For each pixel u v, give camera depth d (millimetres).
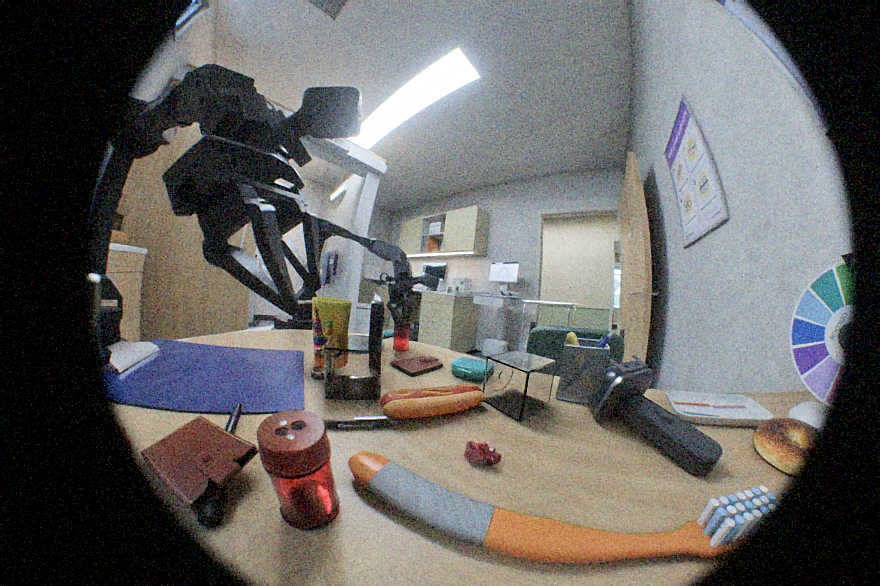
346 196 2237
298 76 988
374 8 614
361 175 1857
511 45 923
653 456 116
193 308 609
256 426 106
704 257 539
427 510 78
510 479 124
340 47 848
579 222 3544
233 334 267
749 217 264
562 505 90
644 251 1013
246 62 630
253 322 2037
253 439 90
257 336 310
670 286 913
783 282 155
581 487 105
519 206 2779
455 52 977
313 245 159
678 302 786
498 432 199
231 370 160
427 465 136
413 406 202
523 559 51
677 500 58
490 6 651
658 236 1124
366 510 76
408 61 1084
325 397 204
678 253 803
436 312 2545
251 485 52
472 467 139
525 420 225
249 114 71
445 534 69
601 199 2134
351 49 890
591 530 57
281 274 96
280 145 97
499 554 56
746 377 230
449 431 195
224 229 66
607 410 190
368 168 1818
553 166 2370
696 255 607
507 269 2474
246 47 511
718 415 128
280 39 599
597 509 79
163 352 94
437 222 3245
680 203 719
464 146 2214
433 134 2021
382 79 1234
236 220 69
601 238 3273
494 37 875
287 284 102
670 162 746
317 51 821
